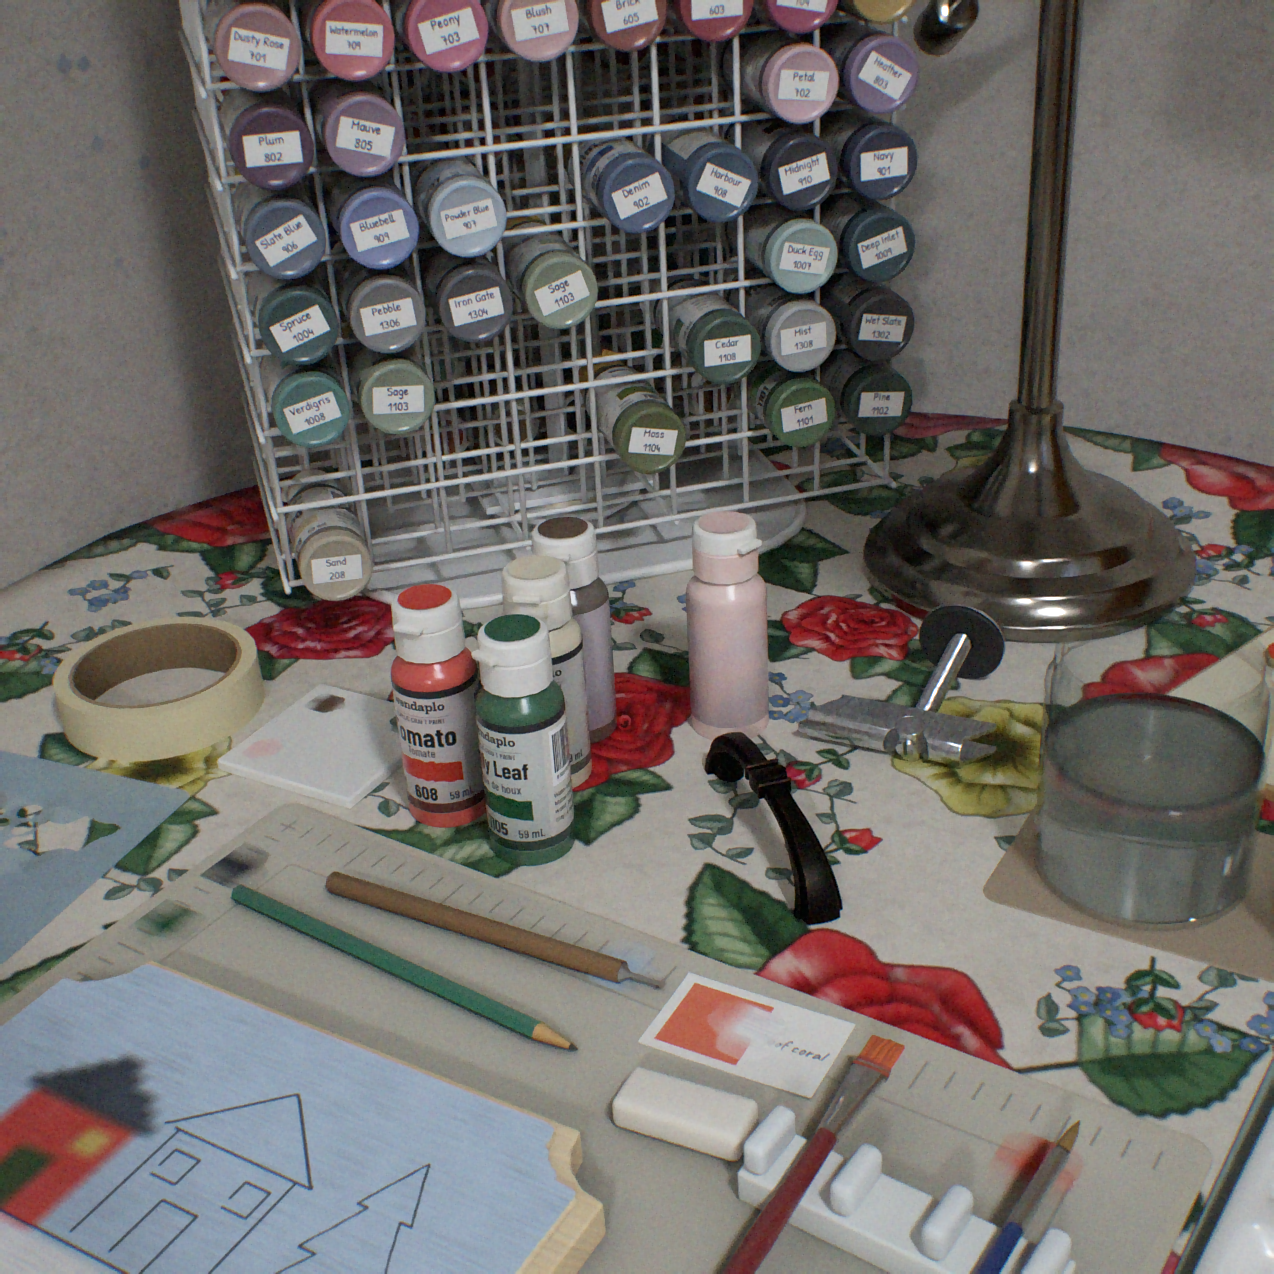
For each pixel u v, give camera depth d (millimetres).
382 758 757
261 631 881
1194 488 967
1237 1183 512
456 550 944
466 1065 589
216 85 746
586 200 830
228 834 722
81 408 957
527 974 629
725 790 731
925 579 852
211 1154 534
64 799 752
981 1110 557
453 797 710
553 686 670
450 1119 542
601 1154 550
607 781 742
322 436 800
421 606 677
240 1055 573
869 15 782
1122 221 1069
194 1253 500
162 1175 528
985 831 694
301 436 797
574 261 793
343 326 964
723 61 837
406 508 997
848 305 855
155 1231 508
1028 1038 589
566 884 679
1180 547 869
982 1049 585
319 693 811
